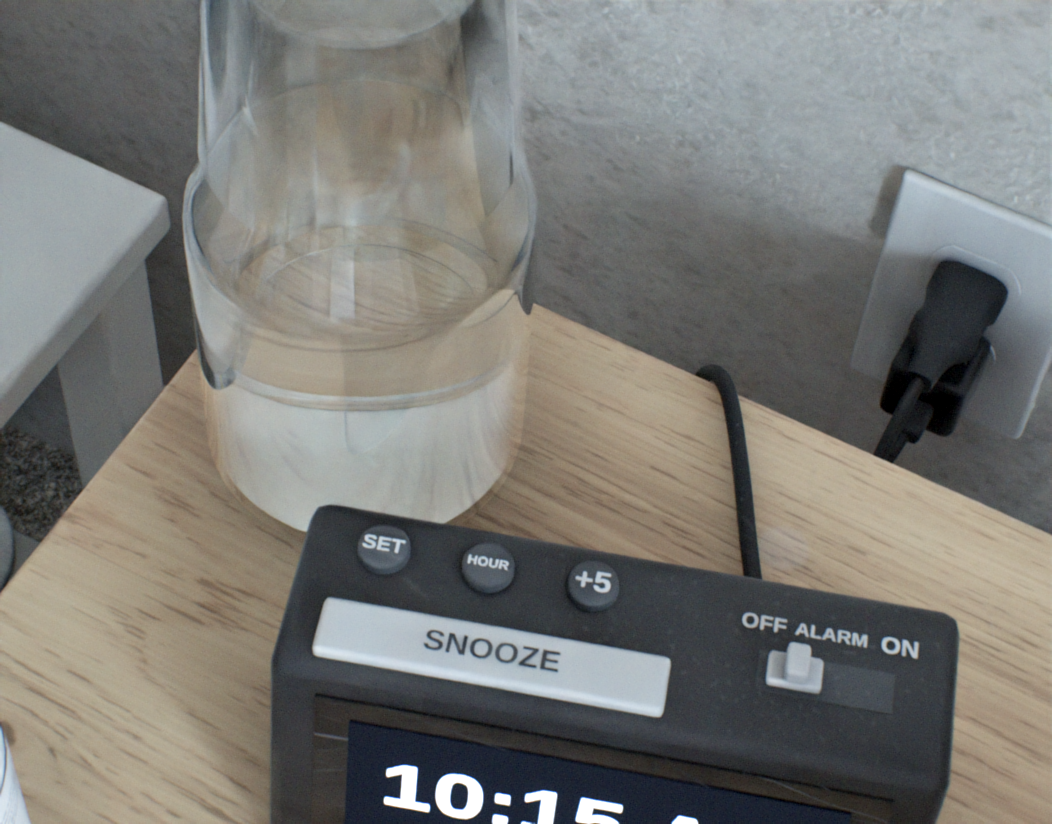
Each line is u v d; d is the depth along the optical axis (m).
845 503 0.611
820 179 0.809
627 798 0.503
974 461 0.884
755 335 0.893
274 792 0.527
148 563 0.590
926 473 0.905
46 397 1.205
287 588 0.588
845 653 0.502
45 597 0.583
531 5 0.816
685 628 0.503
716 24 0.777
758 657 0.500
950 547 0.605
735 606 0.507
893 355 0.852
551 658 0.494
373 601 0.504
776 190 0.824
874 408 0.890
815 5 0.749
